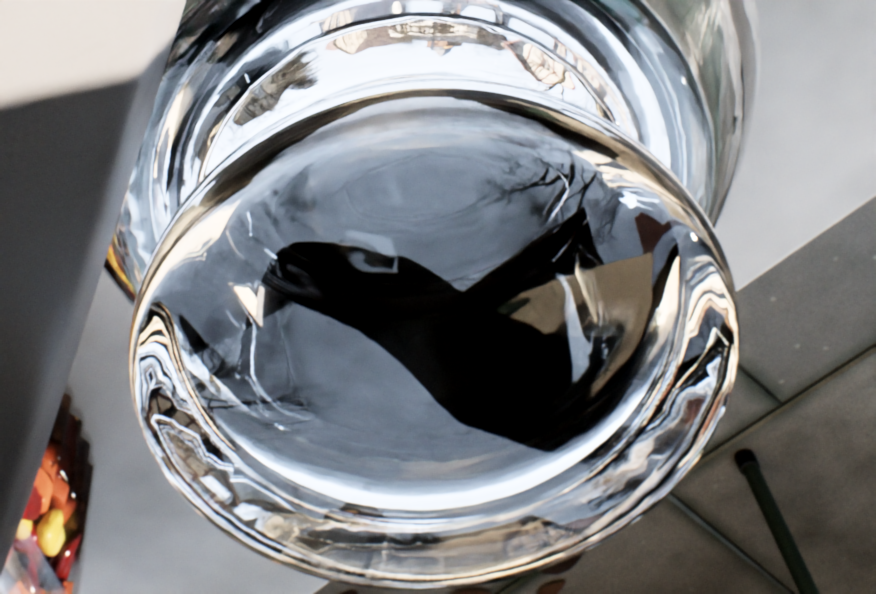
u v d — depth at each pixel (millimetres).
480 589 1542
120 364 210
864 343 1365
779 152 193
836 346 1366
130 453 220
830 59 185
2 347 62
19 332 63
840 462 1454
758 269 205
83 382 211
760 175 195
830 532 1511
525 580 1538
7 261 58
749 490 1472
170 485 224
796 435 1431
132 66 61
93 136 60
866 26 183
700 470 1454
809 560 1534
